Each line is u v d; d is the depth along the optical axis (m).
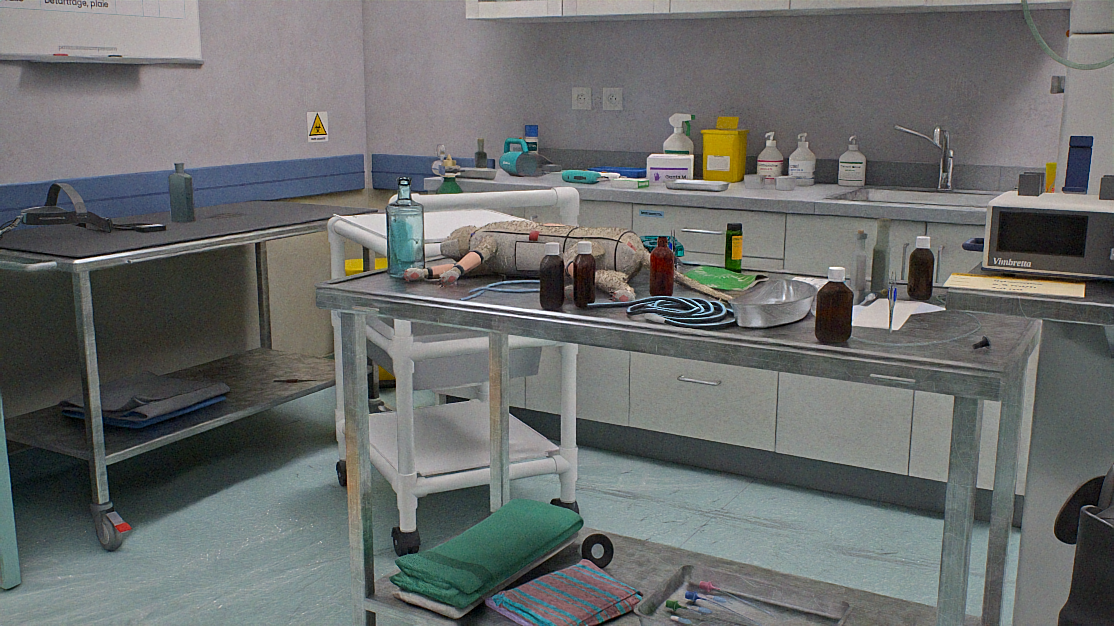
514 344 2.884
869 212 3.062
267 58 4.123
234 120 4.014
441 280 2.016
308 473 3.506
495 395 2.515
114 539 2.889
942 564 1.556
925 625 2.046
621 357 3.566
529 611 2.030
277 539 3.002
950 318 1.774
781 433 3.335
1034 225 1.309
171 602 2.638
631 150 4.056
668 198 3.359
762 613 2.084
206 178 3.901
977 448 1.513
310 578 2.768
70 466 3.550
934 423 3.098
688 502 3.276
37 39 3.289
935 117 3.502
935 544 2.984
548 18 3.859
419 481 2.845
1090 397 1.547
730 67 3.810
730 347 1.624
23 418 3.238
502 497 2.561
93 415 2.861
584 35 4.067
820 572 2.812
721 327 1.695
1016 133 3.392
